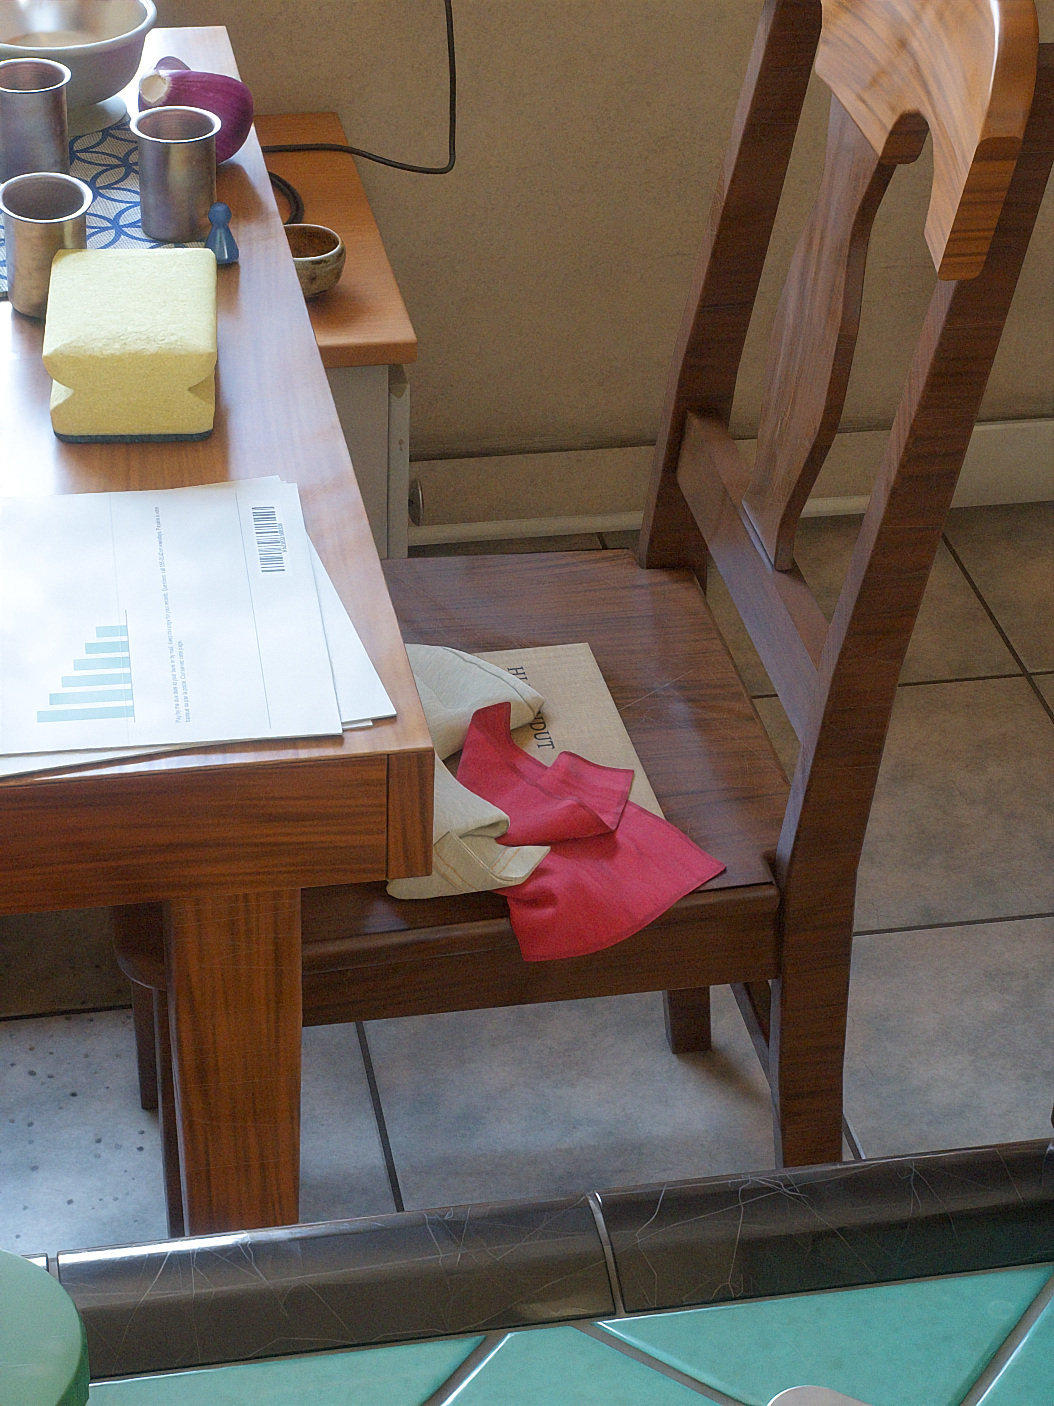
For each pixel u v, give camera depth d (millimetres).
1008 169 1366
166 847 1230
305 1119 2112
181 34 1894
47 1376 635
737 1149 2102
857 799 1605
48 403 1469
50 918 2296
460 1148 2093
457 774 1686
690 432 1843
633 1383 719
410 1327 731
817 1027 1702
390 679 1270
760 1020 1827
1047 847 2423
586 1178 2071
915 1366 727
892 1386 721
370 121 2541
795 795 1614
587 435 2773
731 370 1844
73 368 1409
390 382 2221
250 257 1619
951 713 2586
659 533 1906
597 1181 2069
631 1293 743
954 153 1394
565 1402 713
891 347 2784
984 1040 2214
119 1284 732
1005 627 2709
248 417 1464
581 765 1706
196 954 1324
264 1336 726
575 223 2639
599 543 2811
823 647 1622
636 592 1888
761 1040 1821
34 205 1545
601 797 1684
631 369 2740
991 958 2297
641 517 2832
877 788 2485
